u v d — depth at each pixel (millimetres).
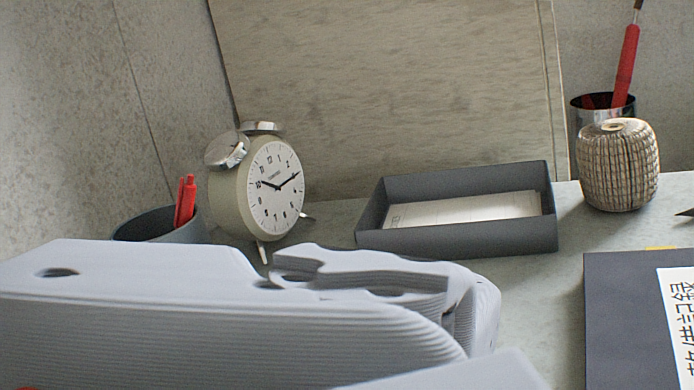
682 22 1558
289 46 675
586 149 483
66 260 55
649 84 1666
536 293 412
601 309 349
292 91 699
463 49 623
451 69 636
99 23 505
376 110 681
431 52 634
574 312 380
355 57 660
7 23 401
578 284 409
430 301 54
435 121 667
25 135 418
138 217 450
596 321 339
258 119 555
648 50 1625
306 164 736
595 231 473
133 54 552
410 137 683
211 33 695
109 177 510
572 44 1687
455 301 58
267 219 542
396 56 647
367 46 651
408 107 668
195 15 663
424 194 597
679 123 1686
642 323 325
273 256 63
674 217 462
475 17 604
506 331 380
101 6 507
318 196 751
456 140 669
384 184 603
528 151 651
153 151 576
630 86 1687
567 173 650
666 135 1714
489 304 101
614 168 467
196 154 650
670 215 466
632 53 1553
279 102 710
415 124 675
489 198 565
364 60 659
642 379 284
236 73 709
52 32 448
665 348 300
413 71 649
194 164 645
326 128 708
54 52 450
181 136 624
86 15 488
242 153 511
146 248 62
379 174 715
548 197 540
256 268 545
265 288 52
